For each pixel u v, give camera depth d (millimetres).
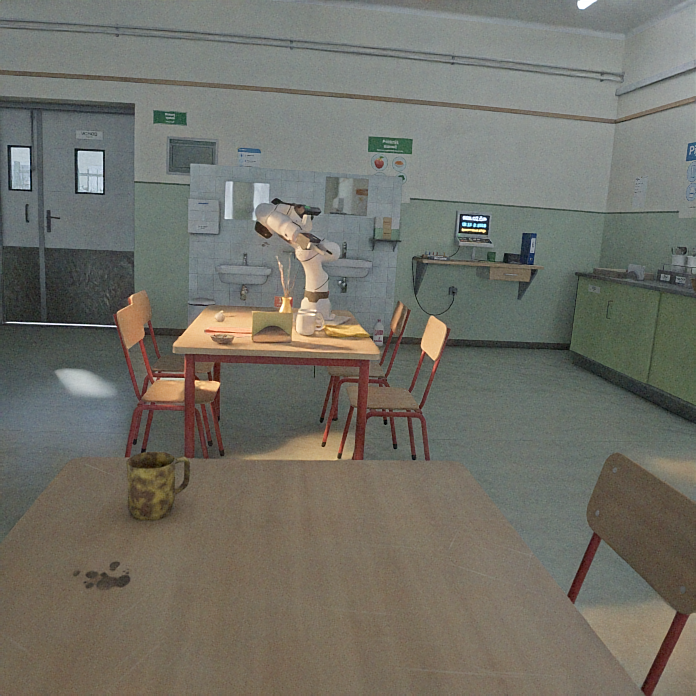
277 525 986
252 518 1004
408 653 701
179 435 3191
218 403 3498
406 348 5899
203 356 2358
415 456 3031
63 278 5957
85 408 3527
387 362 5235
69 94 5316
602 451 3323
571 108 5843
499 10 5381
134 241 5630
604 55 5778
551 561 2153
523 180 5930
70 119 5679
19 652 655
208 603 771
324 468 1231
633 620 1827
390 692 638
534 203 5987
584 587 1997
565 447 3357
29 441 2967
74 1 5169
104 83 5332
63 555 855
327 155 5676
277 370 4722
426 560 906
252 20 5369
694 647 1707
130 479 962
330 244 3049
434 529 1004
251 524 984
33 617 716
